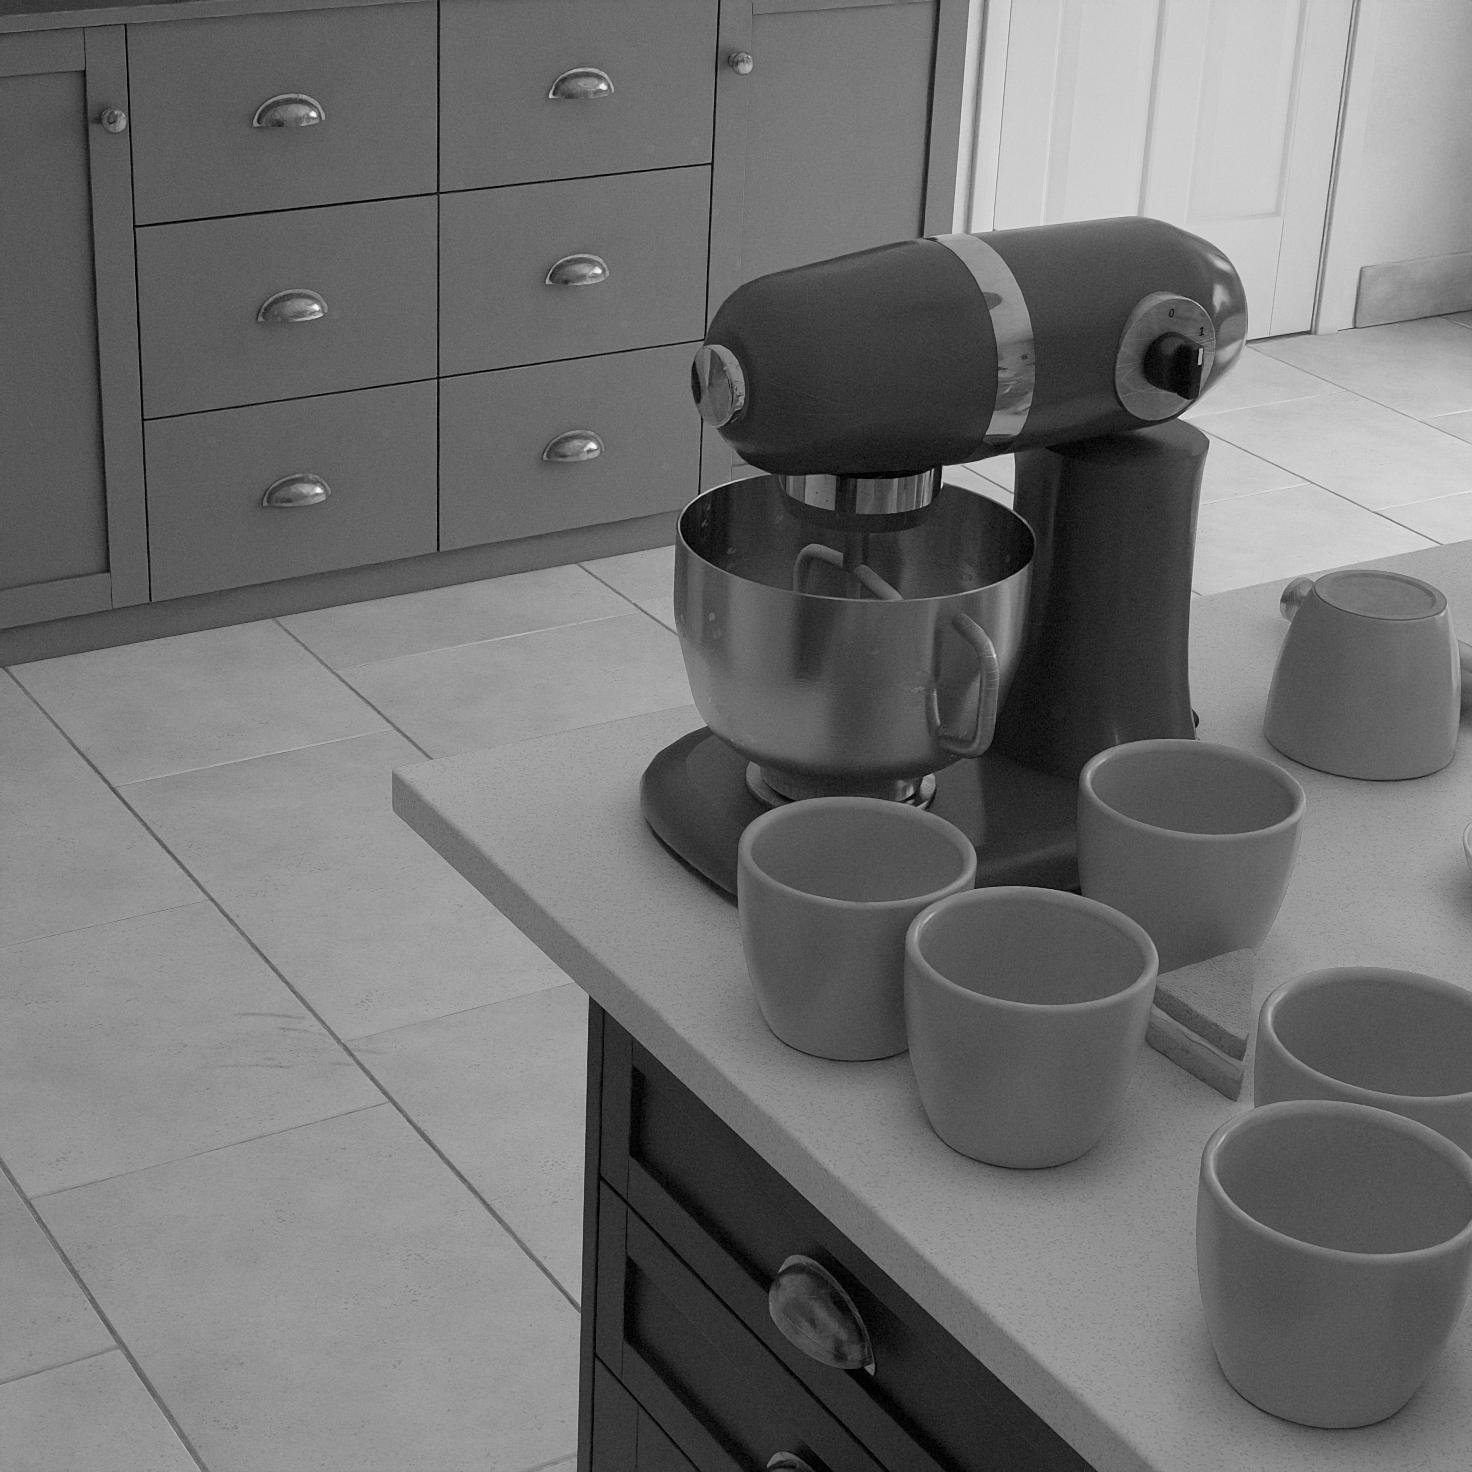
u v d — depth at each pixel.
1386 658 1.781
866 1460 1.712
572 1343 2.743
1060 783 1.701
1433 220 5.792
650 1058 1.855
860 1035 1.466
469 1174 2.988
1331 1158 1.285
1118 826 1.523
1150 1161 1.412
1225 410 5.294
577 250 4.244
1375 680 1.784
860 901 1.544
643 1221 1.912
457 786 1.744
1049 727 1.712
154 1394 2.652
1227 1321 1.224
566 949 1.600
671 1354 1.930
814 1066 1.477
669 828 1.659
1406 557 2.152
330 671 4.100
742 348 1.519
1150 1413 1.237
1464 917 1.650
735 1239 1.819
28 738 3.860
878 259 1.553
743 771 1.697
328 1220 2.905
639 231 4.287
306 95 3.930
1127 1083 1.398
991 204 5.188
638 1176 1.903
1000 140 5.161
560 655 4.179
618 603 4.361
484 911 3.490
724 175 4.326
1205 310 1.620
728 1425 1.877
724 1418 1.880
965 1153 1.406
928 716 1.576
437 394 4.223
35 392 3.901
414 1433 2.615
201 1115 3.065
